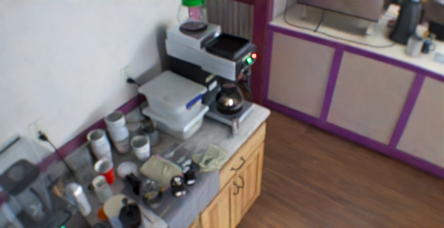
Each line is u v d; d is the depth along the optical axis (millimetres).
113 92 1714
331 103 2976
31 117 1376
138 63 1786
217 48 1674
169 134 1830
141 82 1858
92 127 1661
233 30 3394
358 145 3012
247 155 1945
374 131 2876
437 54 2505
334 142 3045
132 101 1829
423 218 2408
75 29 1403
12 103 1277
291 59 2966
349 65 2674
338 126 3063
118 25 1586
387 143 2864
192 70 1784
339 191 2628
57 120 1494
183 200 1496
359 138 2991
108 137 1747
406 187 2640
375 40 2631
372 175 2745
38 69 1326
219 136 1811
